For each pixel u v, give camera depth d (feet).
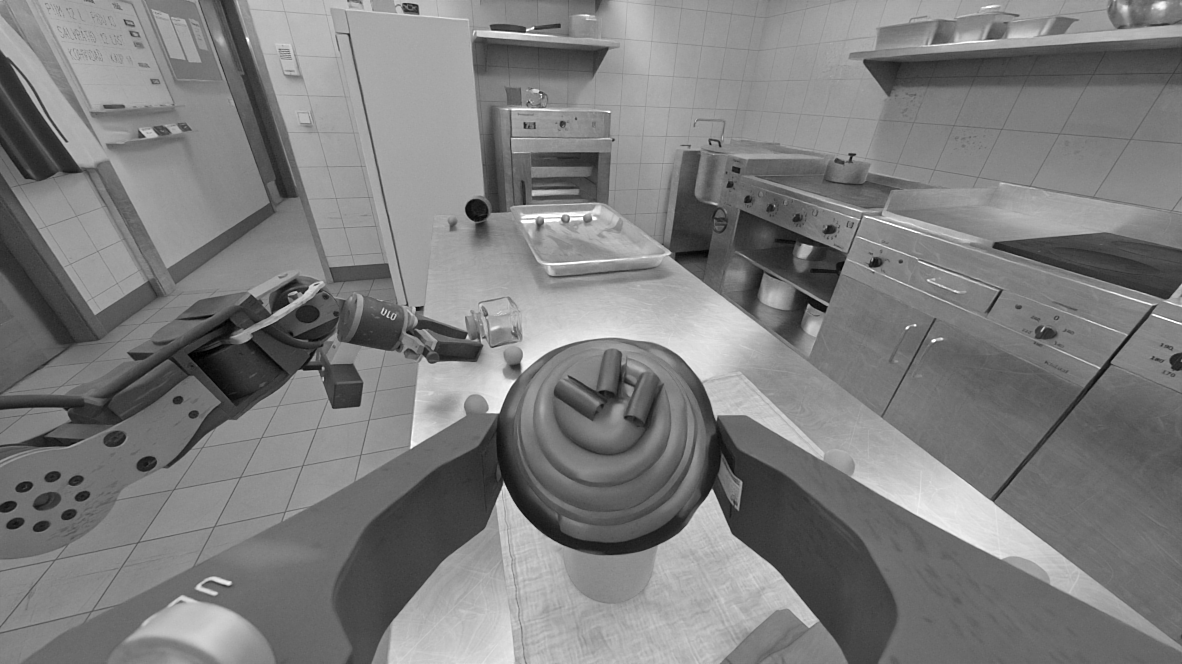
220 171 11.443
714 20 9.192
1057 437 3.661
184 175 9.906
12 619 3.418
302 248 11.432
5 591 3.602
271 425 5.494
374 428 5.518
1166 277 3.423
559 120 7.407
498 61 8.357
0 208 5.878
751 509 0.326
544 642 0.980
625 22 8.689
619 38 8.806
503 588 1.087
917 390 4.814
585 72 8.937
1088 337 3.377
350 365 1.437
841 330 5.729
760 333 2.336
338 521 0.249
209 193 10.817
